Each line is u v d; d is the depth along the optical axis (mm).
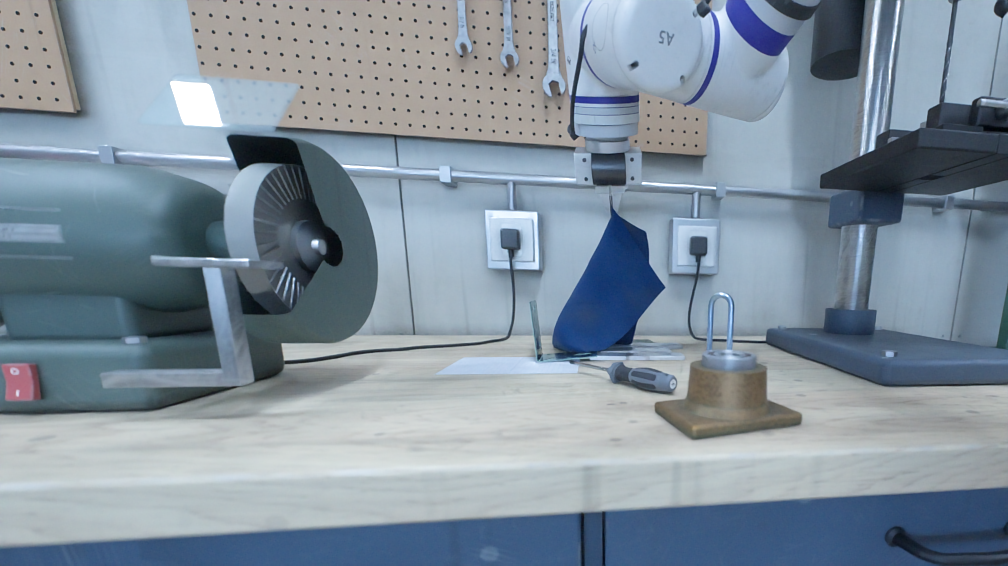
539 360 636
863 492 329
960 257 1067
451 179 827
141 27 742
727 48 497
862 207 706
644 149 883
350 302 468
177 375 341
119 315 382
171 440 310
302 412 380
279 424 348
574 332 707
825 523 383
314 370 549
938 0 933
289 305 399
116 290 373
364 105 794
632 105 598
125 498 251
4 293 365
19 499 243
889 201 710
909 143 492
